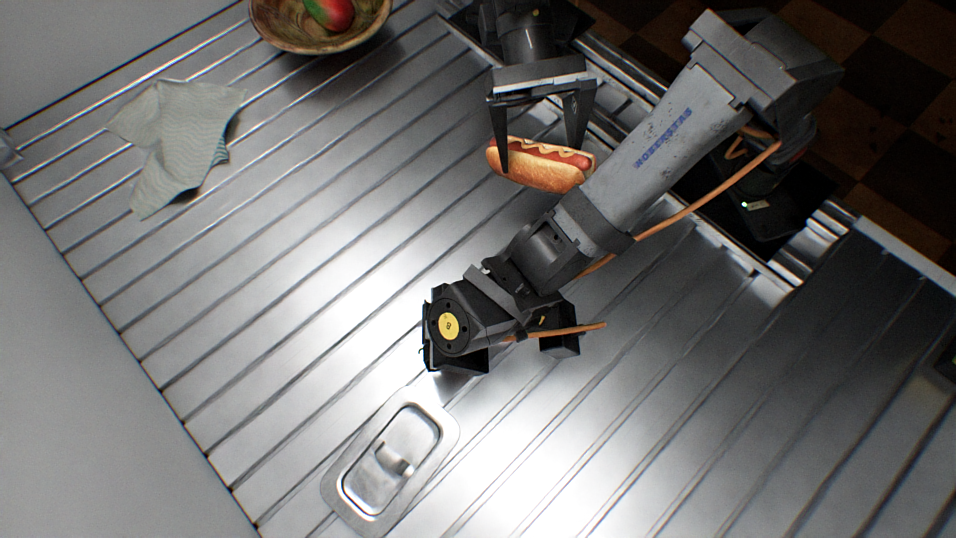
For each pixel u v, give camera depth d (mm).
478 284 495
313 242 796
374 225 814
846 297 772
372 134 880
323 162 857
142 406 622
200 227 807
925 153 1728
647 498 649
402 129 891
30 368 479
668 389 704
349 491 651
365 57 954
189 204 825
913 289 775
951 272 1552
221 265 780
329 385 707
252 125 888
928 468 664
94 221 811
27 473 373
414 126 887
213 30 979
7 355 463
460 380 709
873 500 649
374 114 902
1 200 748
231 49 959
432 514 642
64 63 879
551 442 676
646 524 637
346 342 731
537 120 893
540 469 663
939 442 677
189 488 567
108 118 893
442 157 861
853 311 750
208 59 949
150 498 485
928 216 1630
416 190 835
